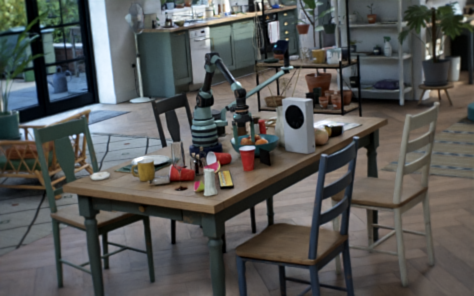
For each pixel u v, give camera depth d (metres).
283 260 3.556
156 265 4.806
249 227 5.351
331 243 3.670
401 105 8.984
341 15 9.535
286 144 4.199
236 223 5.450
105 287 4.536
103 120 9.422
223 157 3.998
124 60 10.603
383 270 4.477
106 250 4.776
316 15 13.500
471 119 7.915
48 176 4.437
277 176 3.794
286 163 3.964
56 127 4.530
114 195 3.695
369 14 9.146
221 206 3.424
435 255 4.633
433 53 8.737
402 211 4.220
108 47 10.357
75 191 3.836
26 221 5.827
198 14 11.657
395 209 4.169
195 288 4.428
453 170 6.288
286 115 4.155
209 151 4.189
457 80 10.251
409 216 5.326
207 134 4.192
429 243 4.470
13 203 6.306
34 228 5.655
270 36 12.267
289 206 5.727
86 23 10.390
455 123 7.886
